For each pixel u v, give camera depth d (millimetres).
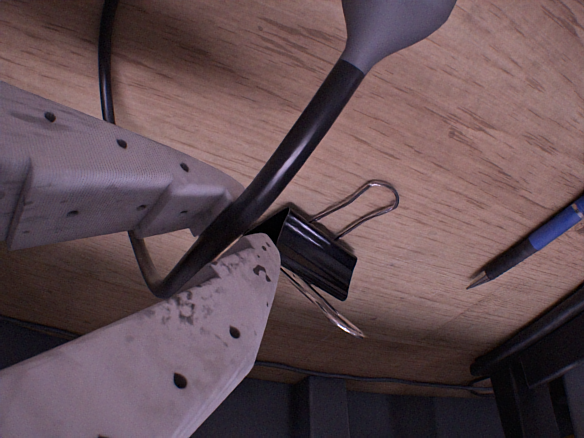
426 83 136
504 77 132
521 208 186
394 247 207
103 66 121
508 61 127
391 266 220
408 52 127
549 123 147
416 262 218
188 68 130
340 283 191
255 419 329
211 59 128
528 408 292
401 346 307
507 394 307
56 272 224
